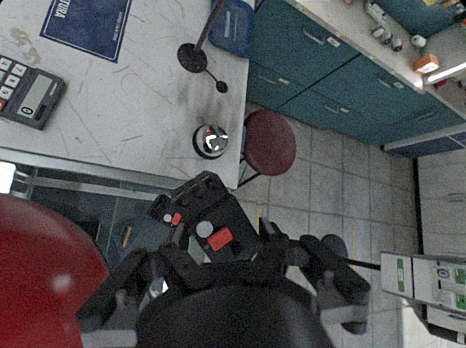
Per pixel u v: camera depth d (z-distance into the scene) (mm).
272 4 923
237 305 63
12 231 193
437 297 1176
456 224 2379
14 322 160
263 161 952
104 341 96
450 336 2367
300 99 1580
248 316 59
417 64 1288
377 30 1101
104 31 446
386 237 2409
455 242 2360
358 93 1443
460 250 2312
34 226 212
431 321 2412
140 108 461
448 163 2535
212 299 66
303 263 150
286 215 1803
